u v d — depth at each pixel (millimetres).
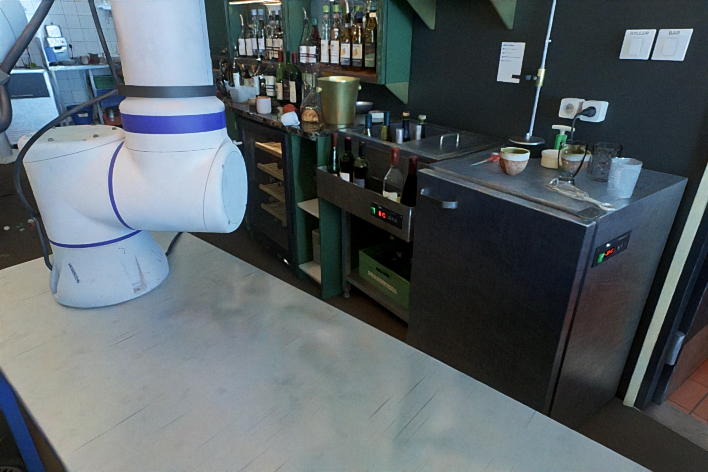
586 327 1321
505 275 1332
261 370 637
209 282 857
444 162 1563
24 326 734
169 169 684
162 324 736
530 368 1348
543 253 1209
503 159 1401
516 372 1396
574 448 522
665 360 1656
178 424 552
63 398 592
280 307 780
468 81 1978
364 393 597
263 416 562
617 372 1685
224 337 705
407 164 1738
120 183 700
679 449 1583
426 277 1627
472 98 1984
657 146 1459
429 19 2022
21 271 897
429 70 2142
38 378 626
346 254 2318
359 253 2306
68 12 5695
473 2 1862
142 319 749
